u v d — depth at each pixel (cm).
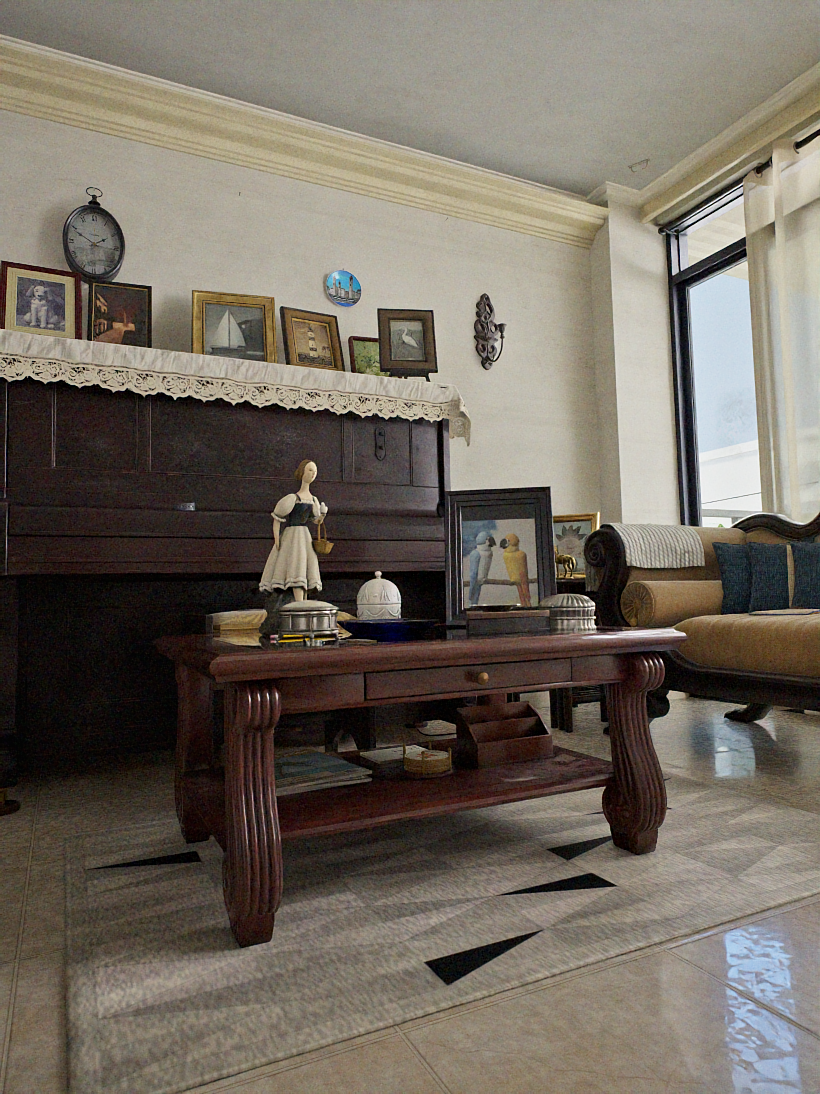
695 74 269.8
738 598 248.9
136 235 264.0
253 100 278.1
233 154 279.6
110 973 100.0
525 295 339.4
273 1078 78.1
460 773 147.2
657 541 258.4
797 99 279.1
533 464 334.1
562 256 351.1
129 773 218.4
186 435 231.9
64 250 246.8
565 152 315.8
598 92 278.3
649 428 347.8
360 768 147.2
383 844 149.3
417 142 306.4
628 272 349.6
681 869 132.3
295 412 248.6
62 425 216.3
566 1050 81.6
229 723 109.8
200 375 230.1
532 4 235.9
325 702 113.3
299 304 289.7
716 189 330.7
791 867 132.0
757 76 271.6
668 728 268.9
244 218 282.4
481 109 286.4
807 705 187.8
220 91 272.8
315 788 137.3
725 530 280.3
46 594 208.4
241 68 261.2
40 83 244.9
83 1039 85.1
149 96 257.0
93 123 258.1
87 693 211.8
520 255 339.9
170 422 230.1
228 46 250.7
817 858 136.0
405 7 235.9
